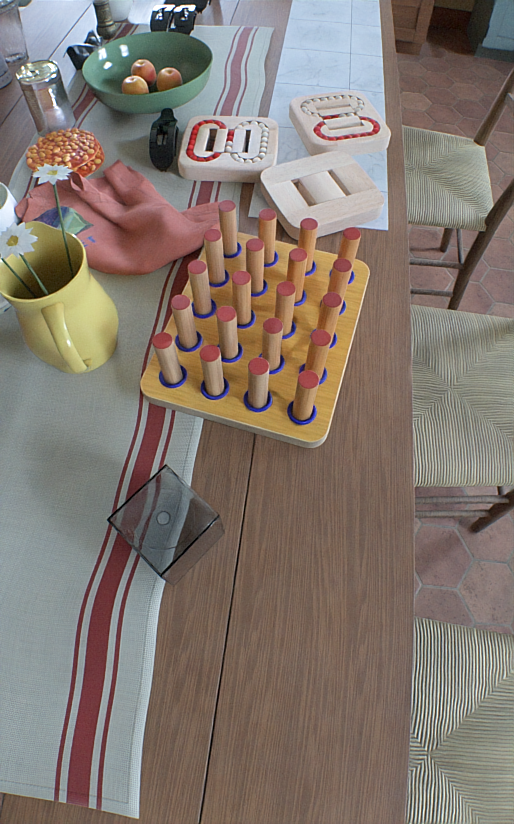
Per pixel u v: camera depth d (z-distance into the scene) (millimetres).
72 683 453
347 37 1002
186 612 486
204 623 481
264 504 536
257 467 555
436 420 922
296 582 499
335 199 713
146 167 791
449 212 1182
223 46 980
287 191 721
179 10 977
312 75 923
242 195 760
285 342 610
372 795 410
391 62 955
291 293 548
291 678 458
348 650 469
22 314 509
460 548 1251
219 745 431
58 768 417
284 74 924
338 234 720
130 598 490
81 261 533
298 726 438
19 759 419
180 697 450
